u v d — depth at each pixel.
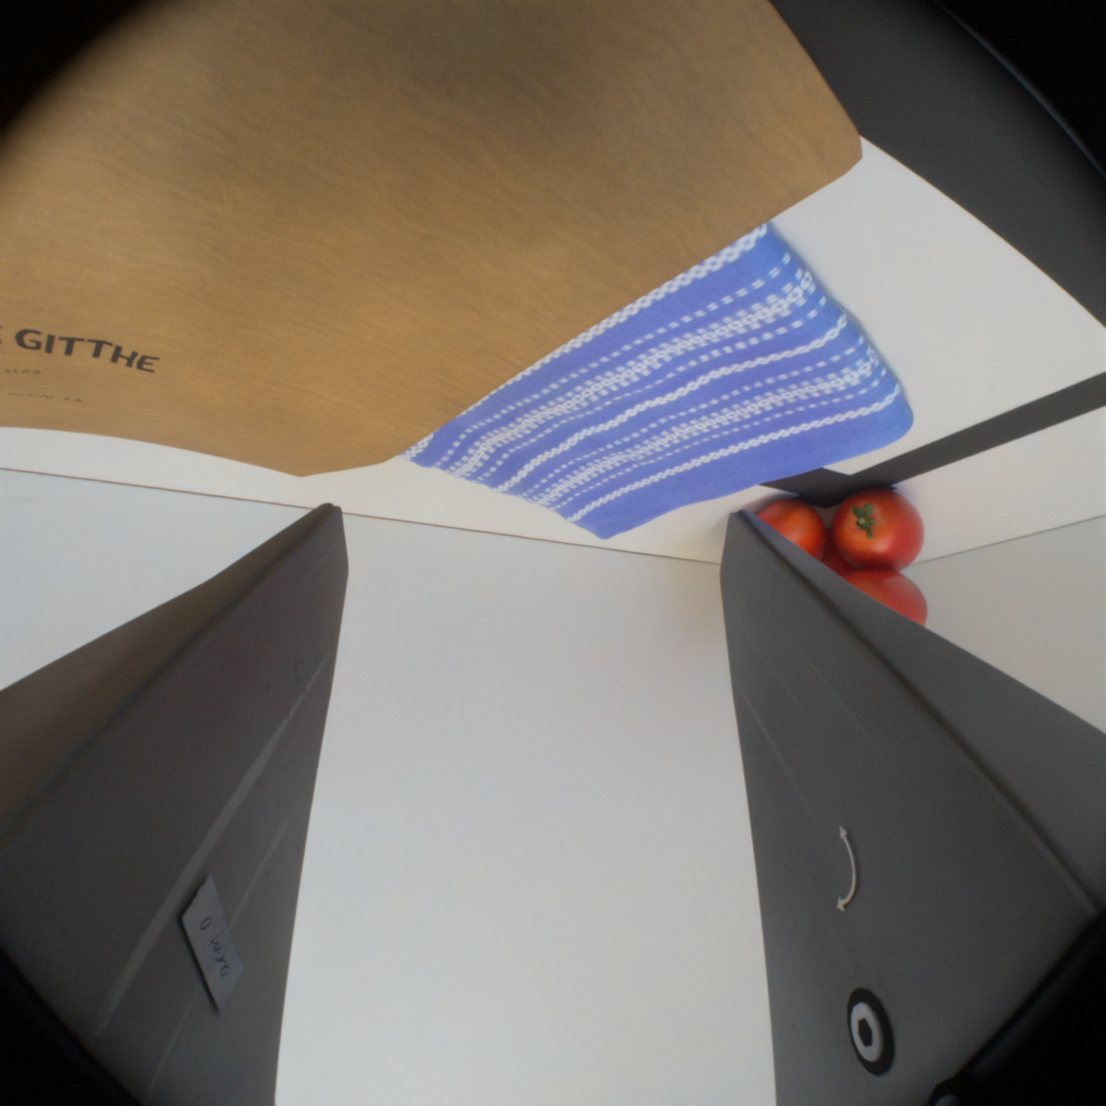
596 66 0.093
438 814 0.360
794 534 0.320
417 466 0.304
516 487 0.281
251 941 0.064
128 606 0.315
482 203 0.122
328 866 0.328
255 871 0.066
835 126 0.104
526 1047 0.347
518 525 0.399
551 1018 0.357
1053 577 0.383
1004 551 0.418
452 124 0.103
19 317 0.135
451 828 0.361
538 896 0.373
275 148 0.106
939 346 0.194
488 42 0.089
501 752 0.384
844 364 0.187
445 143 0.107
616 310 0.159
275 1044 0.068
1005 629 0.411
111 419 0.213
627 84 0.097
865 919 0.053
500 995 0.349
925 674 0.051
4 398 0.176
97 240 0.120
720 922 0.422
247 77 0.091
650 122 0.104
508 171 0.114
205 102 0.095
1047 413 0.232
